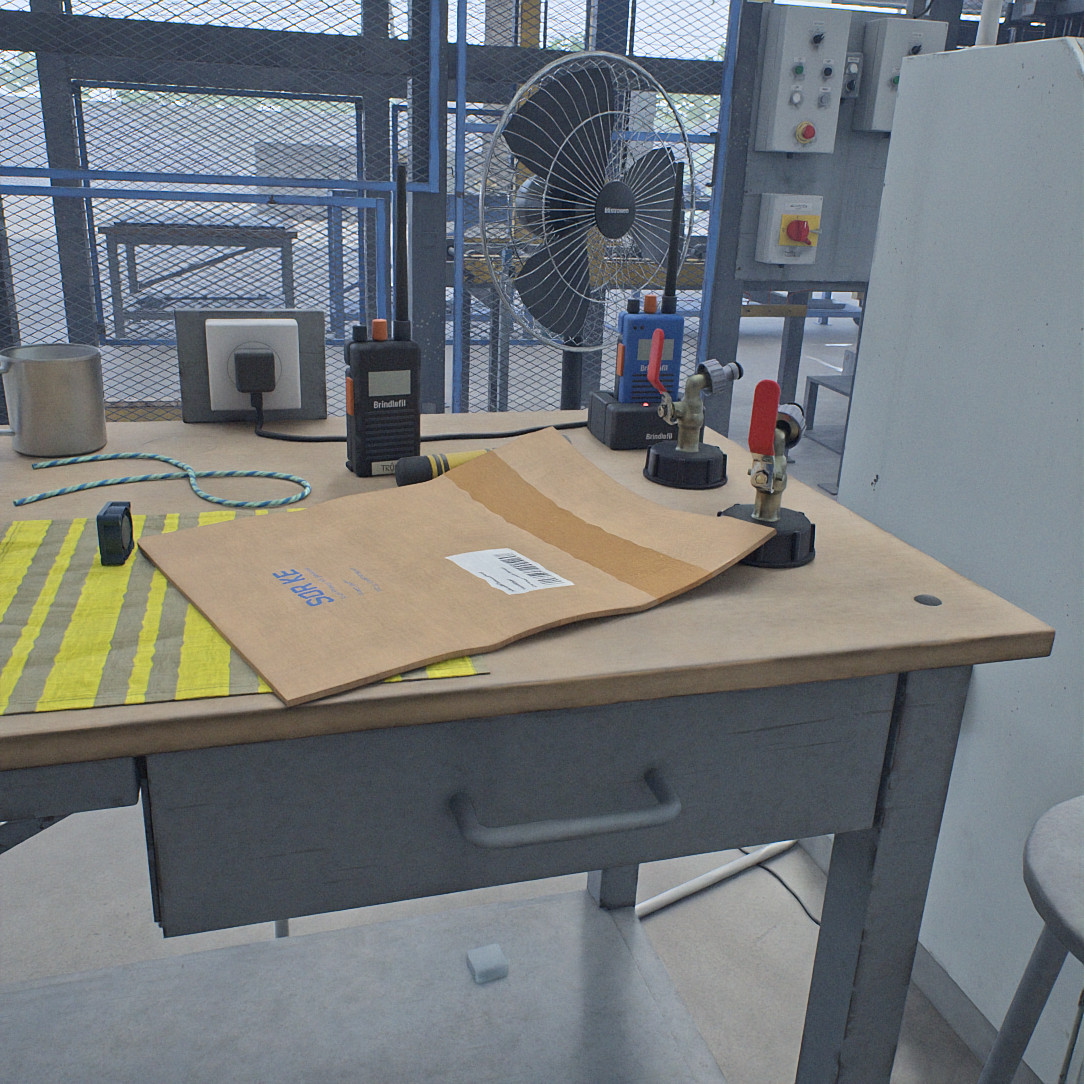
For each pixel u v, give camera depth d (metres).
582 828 0.579
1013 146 1.179
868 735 0.673
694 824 0.658
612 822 0.584
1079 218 1.095
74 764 0.534
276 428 1.023
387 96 4.143
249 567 0.667
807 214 3.160
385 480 0.878
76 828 1.704
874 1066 0.787
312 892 0.595
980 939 1.312
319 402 1.056
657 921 1.552
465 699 0.545
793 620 0.642
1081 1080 1.175
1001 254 1.207
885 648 0.614
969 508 1.283
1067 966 1.173
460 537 0.729
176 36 2.666
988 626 0.646
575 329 1.586
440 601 0.631
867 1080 0.790
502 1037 1.106
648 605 0.645
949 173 1.284
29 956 1.436
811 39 2.960
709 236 3.187
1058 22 4.362
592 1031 1.118
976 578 1.279
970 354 1.266
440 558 0.687
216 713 0.510
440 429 1.046
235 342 0.985
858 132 3.212
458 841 0.611
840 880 0.757
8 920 1.500
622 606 0.635
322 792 0.575
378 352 0.852
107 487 0.829
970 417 1.272
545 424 1.084
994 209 1.213
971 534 1.283
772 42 3.007
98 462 0.892
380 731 0.572
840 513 0.846
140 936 1.480
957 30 4.676
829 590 0.690
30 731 0.488
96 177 2.717
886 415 1.435
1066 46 1.099
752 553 0.727
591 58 2.961
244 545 0.702
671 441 0.938
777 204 3.126
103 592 0.636
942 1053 1.345
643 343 0.995
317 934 1.244
